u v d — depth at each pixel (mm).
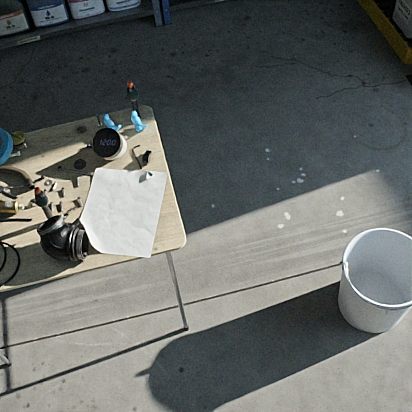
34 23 2957
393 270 2047
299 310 2049
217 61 2890
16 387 1925
